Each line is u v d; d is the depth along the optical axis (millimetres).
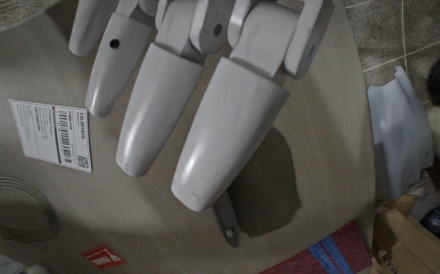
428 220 1369
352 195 259
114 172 233
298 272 313
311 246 293
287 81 202
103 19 57
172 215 258
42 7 794
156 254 288
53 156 222
